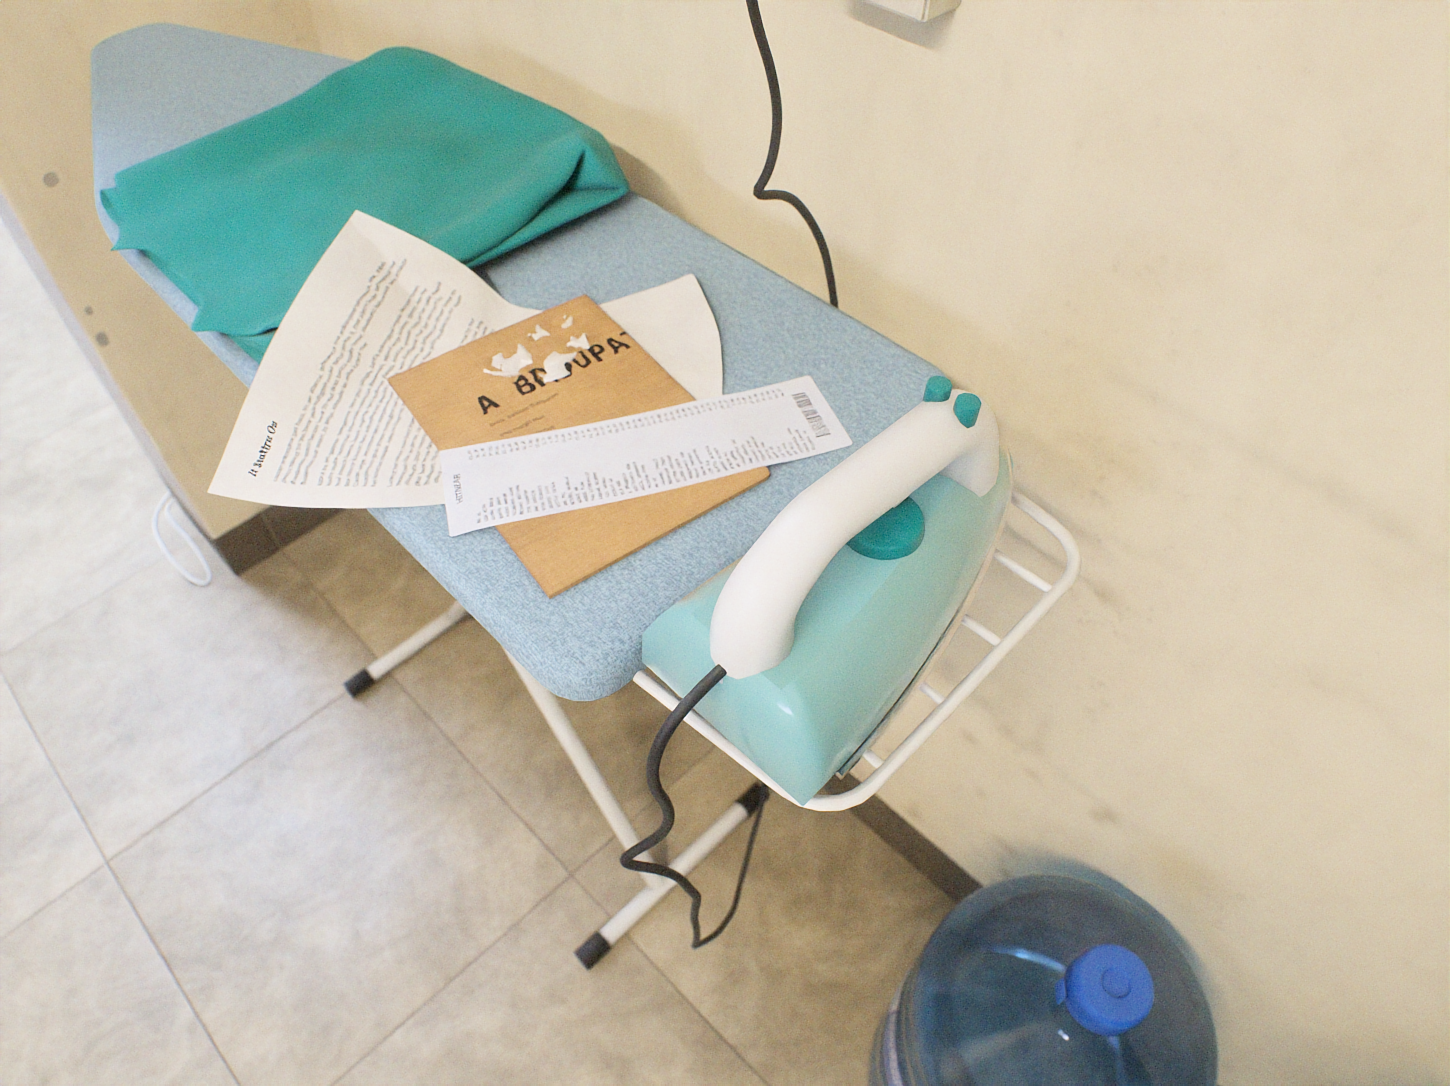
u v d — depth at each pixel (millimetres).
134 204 709
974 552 492
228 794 1333
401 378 602
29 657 1473
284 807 1323
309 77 878
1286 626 620
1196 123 484
